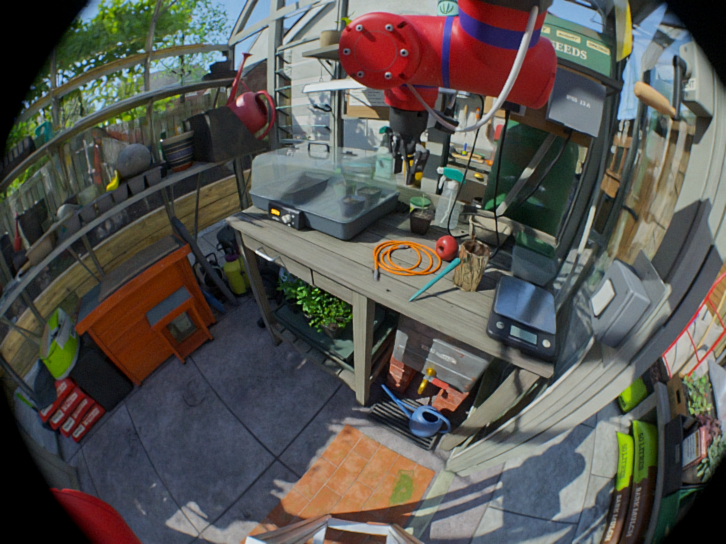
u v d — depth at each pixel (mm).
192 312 1193
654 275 167
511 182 801
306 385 1137
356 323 690
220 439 819
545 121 403
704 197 70
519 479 723
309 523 402
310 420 994
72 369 453
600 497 475
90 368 574
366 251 681
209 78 905
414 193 922
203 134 929
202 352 1188
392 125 404
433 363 845
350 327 1142
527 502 615
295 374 1180
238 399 1011
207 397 976
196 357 1151
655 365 789
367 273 604
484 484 737
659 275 157
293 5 659
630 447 563
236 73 1025
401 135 438
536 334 436
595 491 520
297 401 1060
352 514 648
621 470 507
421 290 531
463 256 533
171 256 946
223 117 899
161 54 625
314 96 2876
